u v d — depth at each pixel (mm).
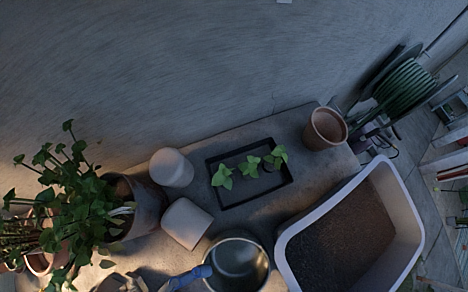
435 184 1032
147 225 195
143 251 234
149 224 200
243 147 314
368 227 202
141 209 180
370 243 186
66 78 92
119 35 95
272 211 283
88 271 189
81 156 123
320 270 177
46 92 86
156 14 96
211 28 134
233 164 324
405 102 298
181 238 194
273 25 154
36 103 85
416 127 1455
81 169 227
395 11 153
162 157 248
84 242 90
